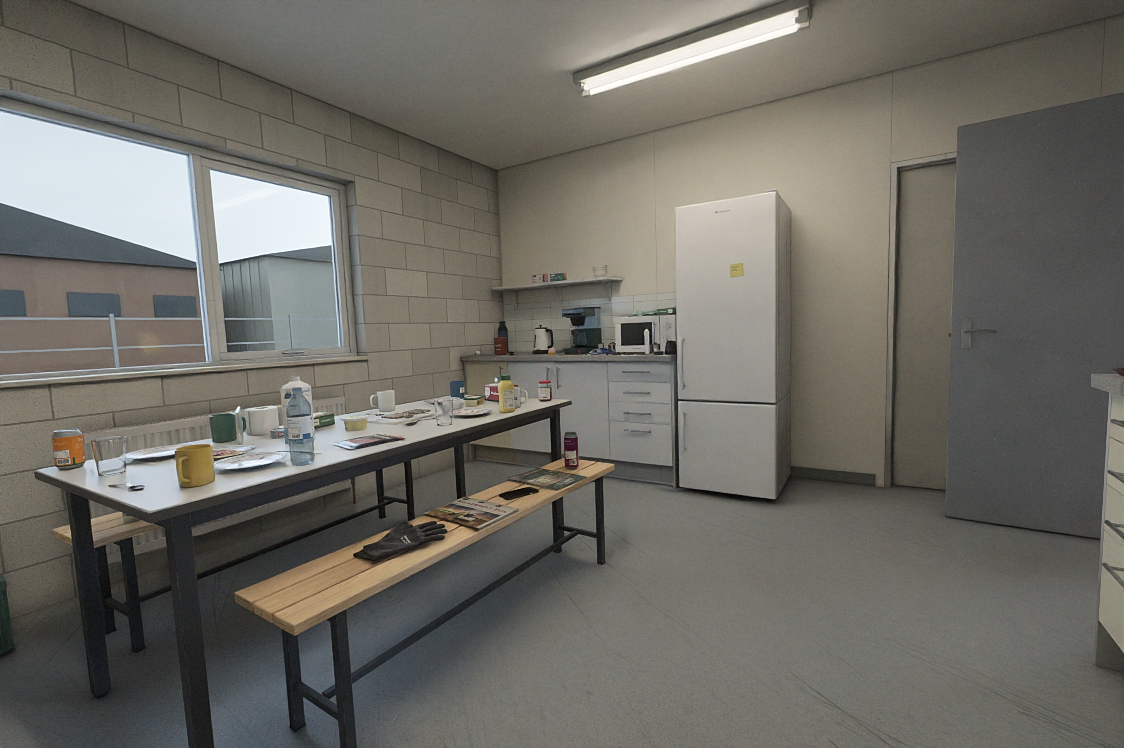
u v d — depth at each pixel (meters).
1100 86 2.641
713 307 3.120
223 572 2.431
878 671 1.584
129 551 1.798
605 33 2.583
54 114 2.234
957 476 2.728
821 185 3.341
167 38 2.492
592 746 1.338
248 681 1.643
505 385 2.237
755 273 2.975
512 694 1.541
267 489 1.307
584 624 1.894
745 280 3.008
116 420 2.356
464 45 2.645
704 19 2.496
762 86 3.223
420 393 3.939
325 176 3.286
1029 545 2.408
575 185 4.280
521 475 2.262
